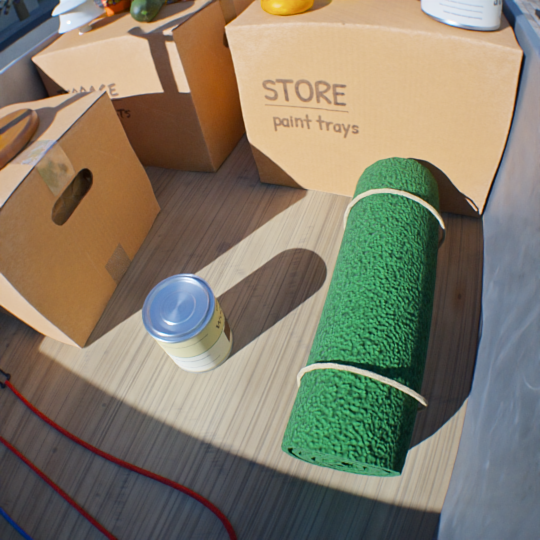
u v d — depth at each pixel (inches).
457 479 12.61
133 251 24.54
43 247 17.03
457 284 19.60
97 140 19.48
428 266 15.92
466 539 8.66
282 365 18.69
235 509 14.53
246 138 30.92
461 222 22.13
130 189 23.14
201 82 23.70
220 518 14.09
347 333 14.07
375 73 17.31
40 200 16.41
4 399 19.38
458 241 21.31
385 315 13.99
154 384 19.04
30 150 16.67
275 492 14.82
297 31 17.02
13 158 16.75
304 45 17.50
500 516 7.25
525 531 5.54
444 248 21.20
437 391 16.31
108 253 22.01
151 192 25.50
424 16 15.70
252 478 15.38
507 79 14.48
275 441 16.35
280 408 17.32
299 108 20.76
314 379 13.78
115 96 25.41
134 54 21.79
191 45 21.62
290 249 23.09
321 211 24.57
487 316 16.49
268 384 18.19
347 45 16.67
